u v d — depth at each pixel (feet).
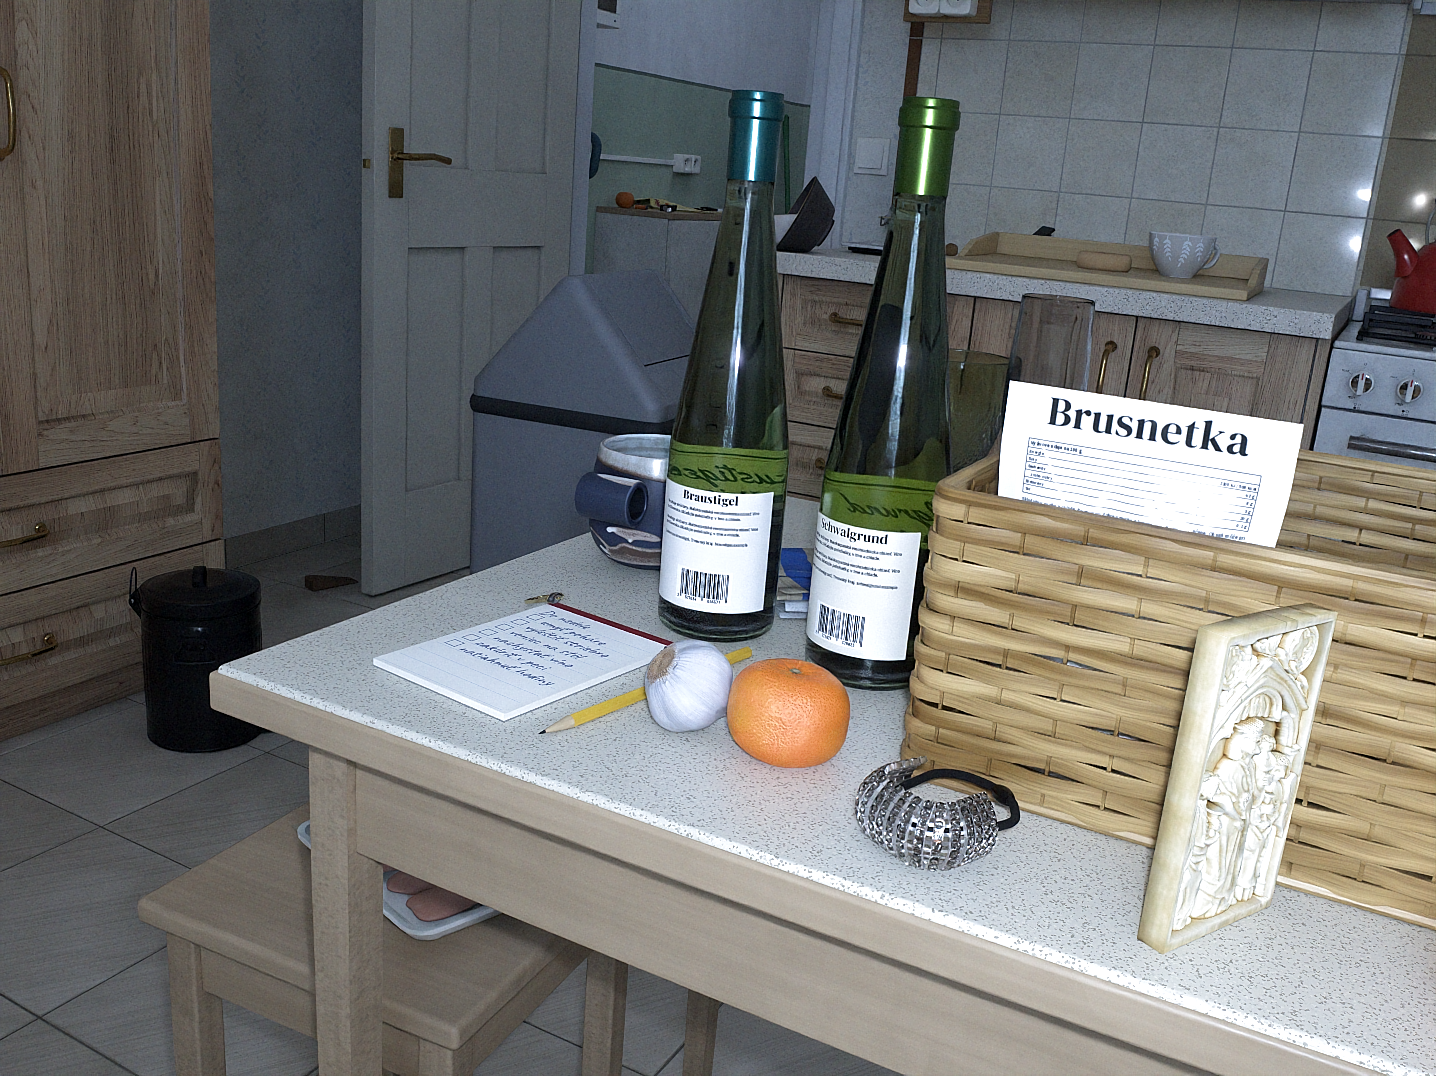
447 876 2.327
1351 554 2.514
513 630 2.553
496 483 7.389
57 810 6.493
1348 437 6.606
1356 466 2.471
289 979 3.073
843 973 1.952
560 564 3.048
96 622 7.403
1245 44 8.184
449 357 10.160
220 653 7.113
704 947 2.072
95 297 6.975
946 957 1.692
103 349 7.086
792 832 1.882
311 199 10.325
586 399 7.027
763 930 2.007
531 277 10.806
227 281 9.754
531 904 2.239
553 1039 5.103
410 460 10.030
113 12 6.714
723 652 2.570
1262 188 8.321
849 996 1.955
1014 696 1.969
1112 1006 1.592
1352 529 2.514
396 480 9.879
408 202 9.370
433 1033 2.905
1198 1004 1.550
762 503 2.545
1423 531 2.451
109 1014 5.018
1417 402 6.433
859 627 2.387
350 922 2.467
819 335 8.007
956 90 9.145
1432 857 1.715
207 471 7.900
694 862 1.862
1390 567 2.487
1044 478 2.039
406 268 9.494
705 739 2.169
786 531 3.487
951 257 7.660
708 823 1.889
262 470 10.452
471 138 9.783
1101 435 1.986
